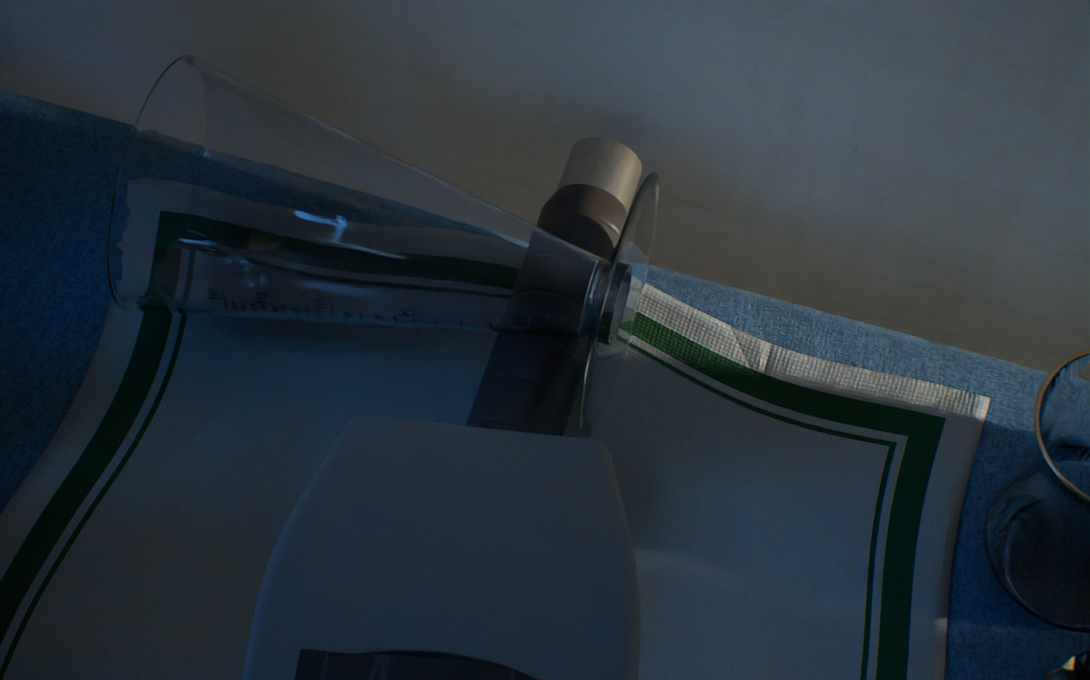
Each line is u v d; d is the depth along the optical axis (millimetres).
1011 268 912
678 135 908
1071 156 854
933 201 895
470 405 871
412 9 895
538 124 926
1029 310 929
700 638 829
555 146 934
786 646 828
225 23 933
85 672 815
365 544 563
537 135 932
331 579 557
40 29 969
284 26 924
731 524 851
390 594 555
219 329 885
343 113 956
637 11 861
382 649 548
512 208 973
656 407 874
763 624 832
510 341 849
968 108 850
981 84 839
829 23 837
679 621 832
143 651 819
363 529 566
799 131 886
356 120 957
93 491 849
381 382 875
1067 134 846
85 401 868
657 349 887
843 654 827
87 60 977
